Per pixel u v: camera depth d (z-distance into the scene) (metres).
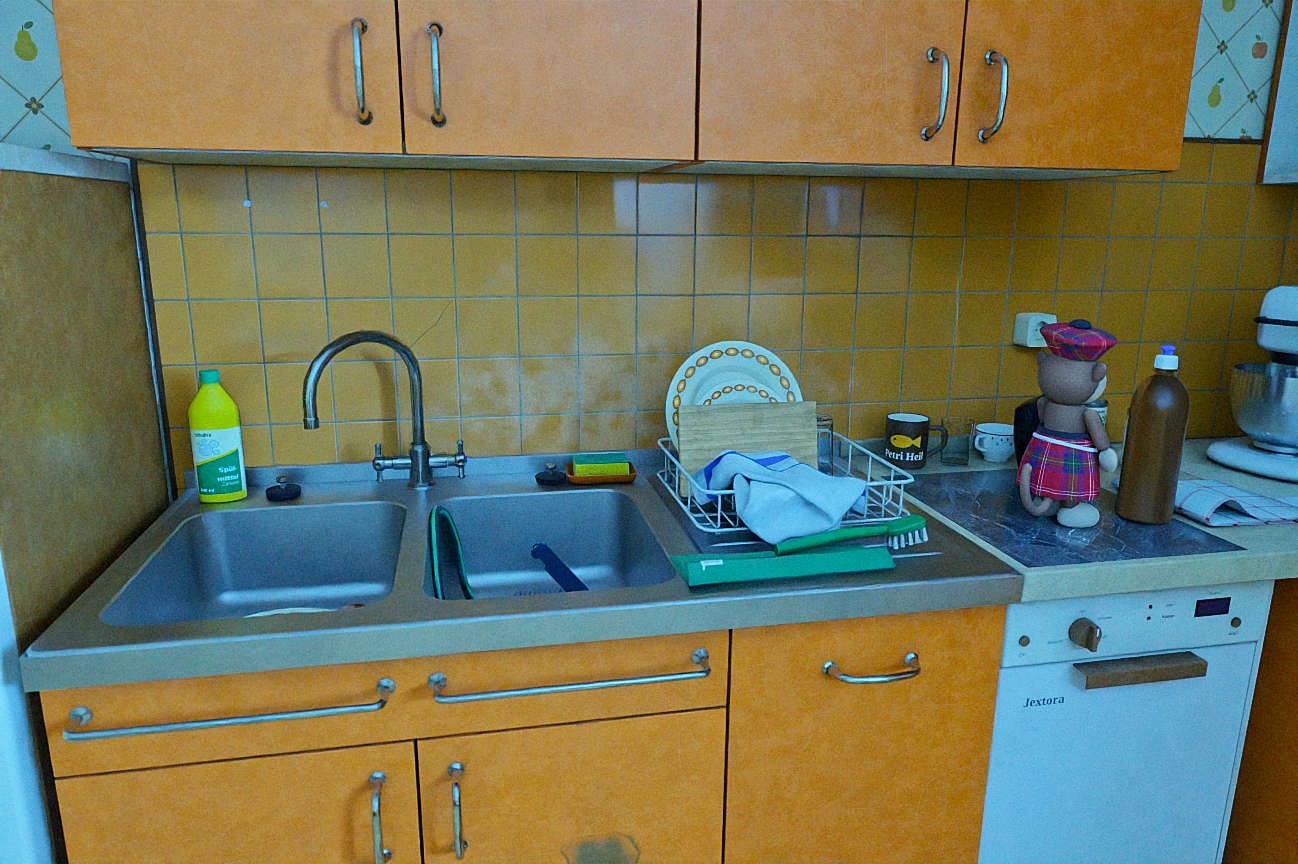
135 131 1.087
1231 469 1.676
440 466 1.512
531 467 1.608
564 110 1.184
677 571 1.166
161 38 1.069
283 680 1.017
